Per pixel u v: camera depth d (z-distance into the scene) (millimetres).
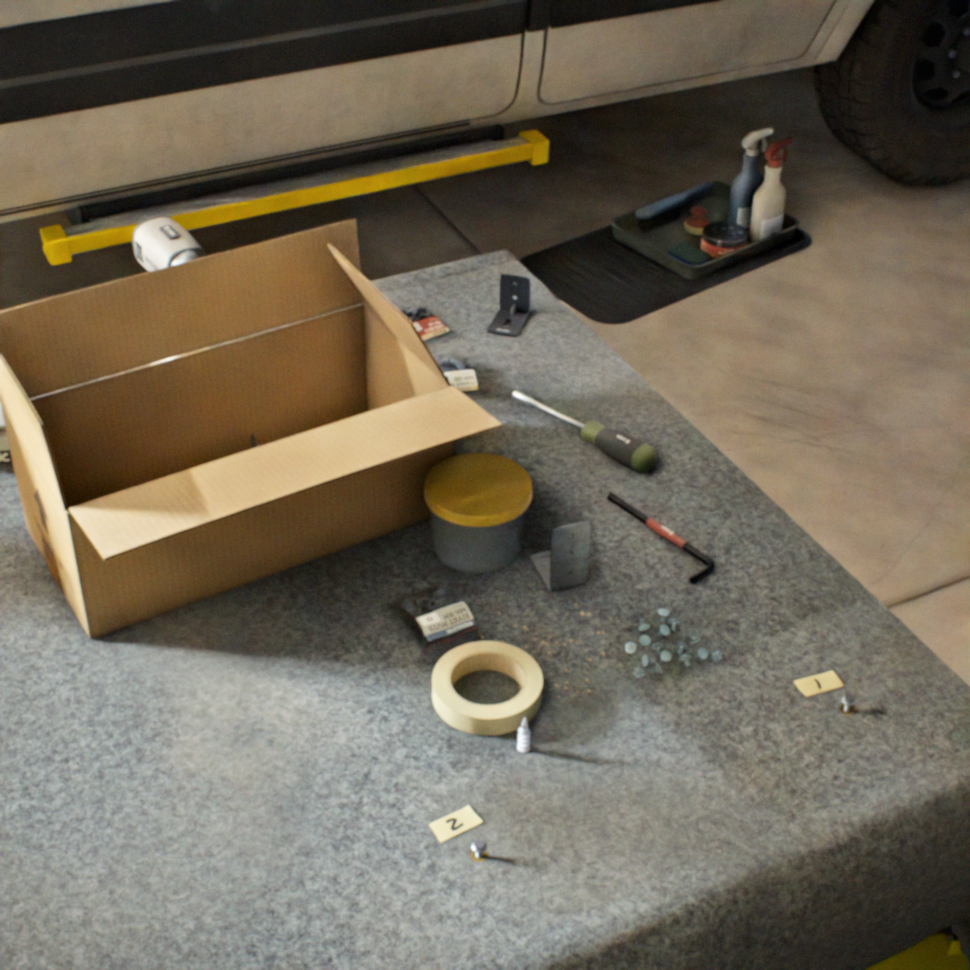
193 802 1480
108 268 3915
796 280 3903
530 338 2155
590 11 3464
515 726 1556
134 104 3134
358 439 1642
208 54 3120
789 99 4813
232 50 3138
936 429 3387
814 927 1455
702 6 3615
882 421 3409
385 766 1520
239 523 1680
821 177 4375
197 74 3140
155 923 1368
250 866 1420
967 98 4254
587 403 2028
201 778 1504
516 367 2095
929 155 4223
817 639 1672
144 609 1673
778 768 1523
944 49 4082
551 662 1639
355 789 1496
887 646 1664
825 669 1635
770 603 1718
